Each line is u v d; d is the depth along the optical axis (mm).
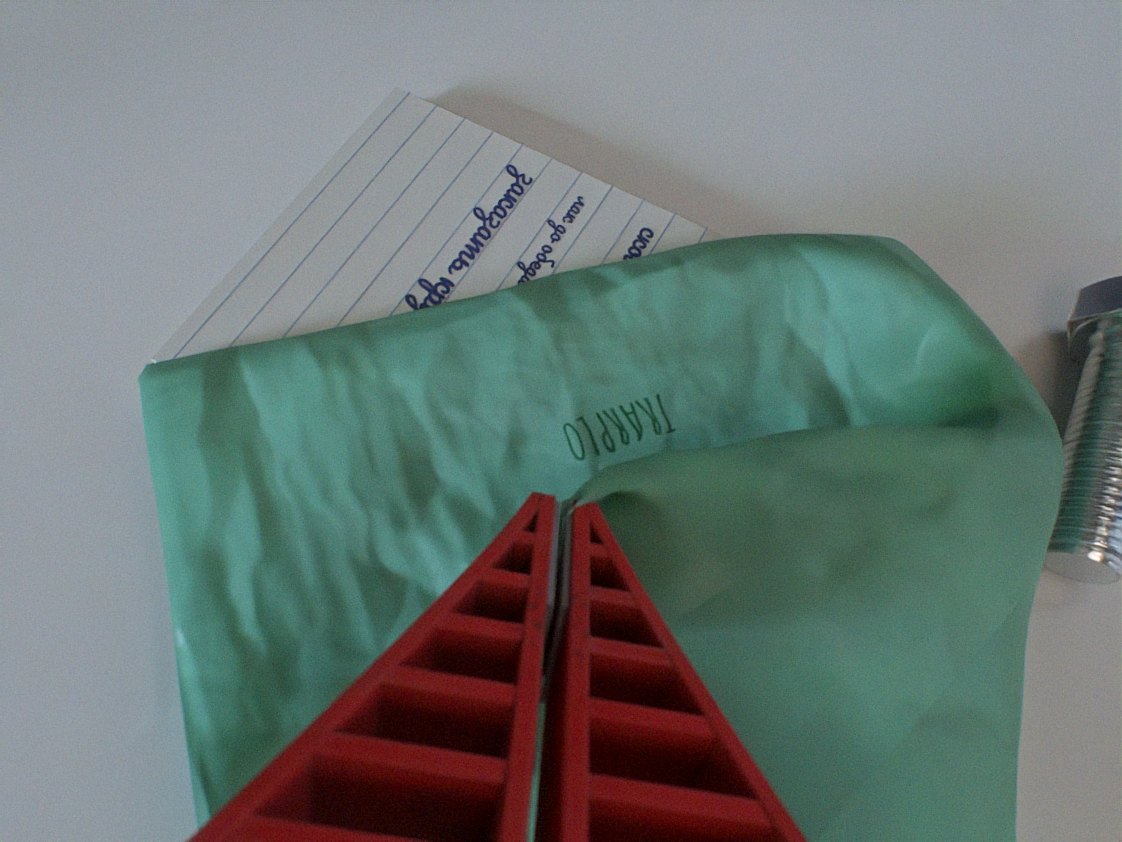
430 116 238
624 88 258
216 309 208
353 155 231
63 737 174
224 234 229
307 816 87
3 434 202
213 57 258
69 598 186
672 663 106
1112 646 190
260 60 258
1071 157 252
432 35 265
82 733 174
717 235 223
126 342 214
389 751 85
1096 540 181
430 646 105
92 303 219
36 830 166
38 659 180
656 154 247
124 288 221
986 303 228
